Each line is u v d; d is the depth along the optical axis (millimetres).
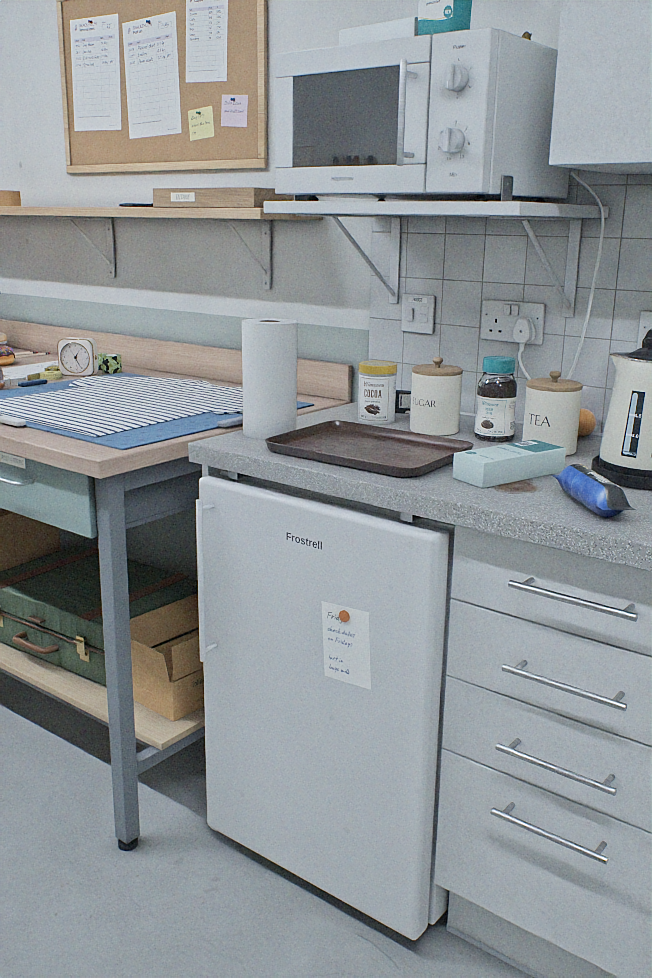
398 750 1621
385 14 2016
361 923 1802
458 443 1757
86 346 2546
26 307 3055
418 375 1870
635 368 1511
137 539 2954
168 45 2408
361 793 1701
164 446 1815
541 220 1889
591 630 1388
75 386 2391
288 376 1814
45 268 2948
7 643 2452
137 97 2518
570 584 1394
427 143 1582
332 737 1716
